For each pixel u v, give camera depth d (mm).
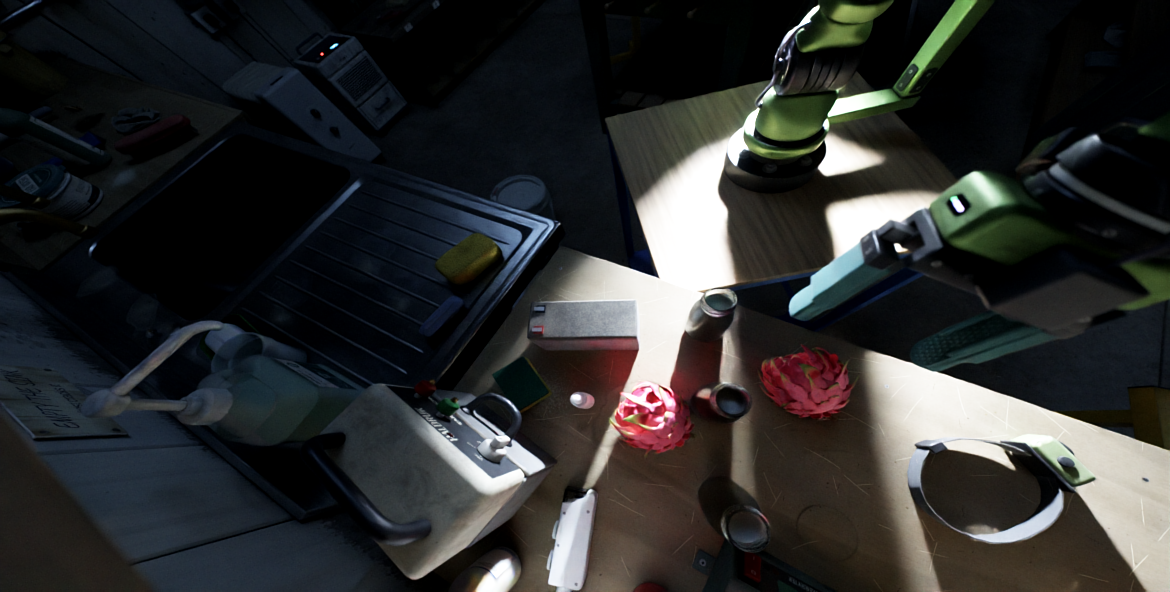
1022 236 158
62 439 401
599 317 477
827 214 622
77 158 905
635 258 1438
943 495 416
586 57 2307
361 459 323
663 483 463
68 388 478
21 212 534
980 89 1726
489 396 447
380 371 580
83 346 612
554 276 623
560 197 1831
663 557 430
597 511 461
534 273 656
